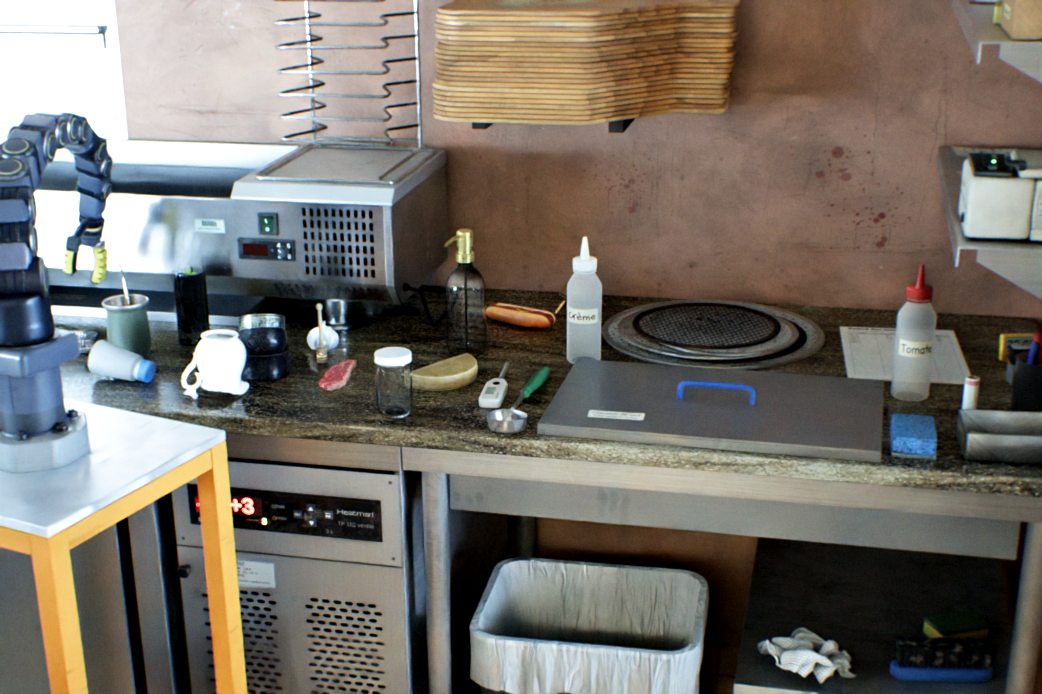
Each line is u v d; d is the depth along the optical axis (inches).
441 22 103.12
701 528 95.06
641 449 91.59
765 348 107.22
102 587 106.74
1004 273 85.10
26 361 84.50
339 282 110.69
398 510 98.46
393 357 95.37
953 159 107.08
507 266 123.68
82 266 115.51
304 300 122.34
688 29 104.37
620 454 92.01
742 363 105.70
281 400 100.60
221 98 124.40
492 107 103.99
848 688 98.63
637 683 99.77
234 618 96.68
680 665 98.68
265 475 99.97
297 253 110.66
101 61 125.74
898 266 115.85
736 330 110.81
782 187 115.80
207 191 125.67
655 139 116.83
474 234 123.36
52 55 126.63
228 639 96.56
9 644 110.78
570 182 119.76
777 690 98.80
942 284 115.53
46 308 85.87
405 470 98.56
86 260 115.23
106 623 107.84
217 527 93.60
